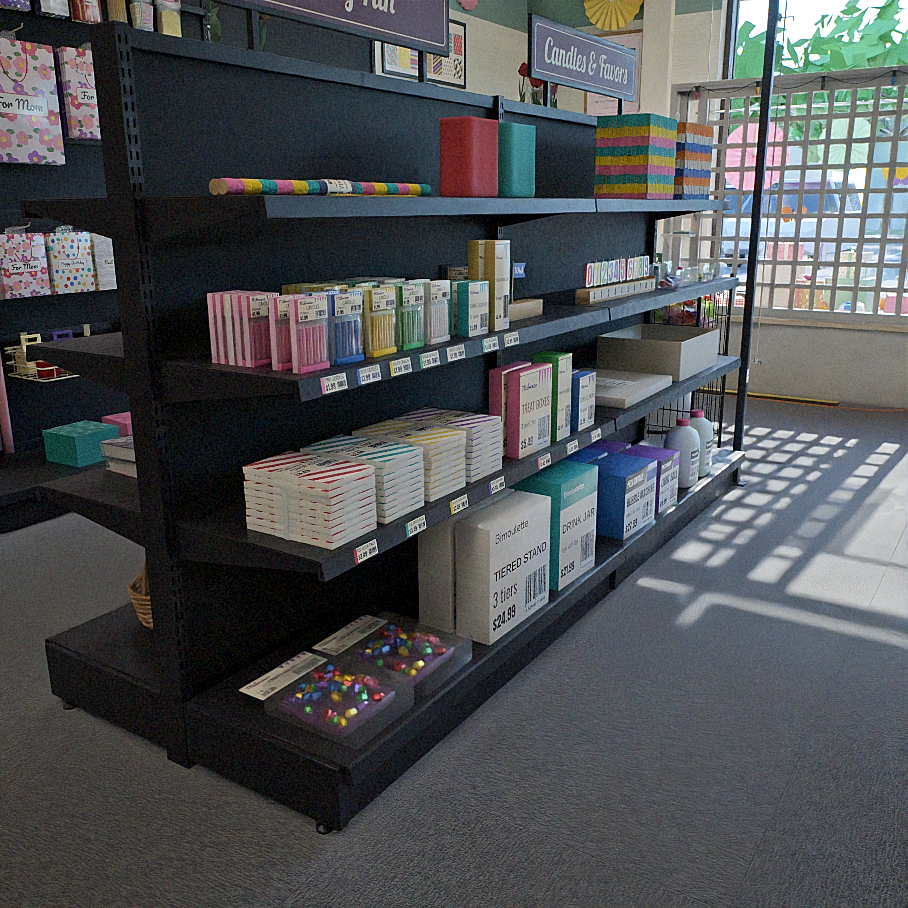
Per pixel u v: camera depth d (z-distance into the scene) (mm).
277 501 1546
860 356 4911
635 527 2613
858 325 4863
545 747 1832
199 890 1454
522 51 6445
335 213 1473
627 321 3415
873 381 4904
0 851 1546
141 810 1649
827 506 3286
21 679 2112
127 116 1447
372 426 1859
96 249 3603
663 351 2925
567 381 2189
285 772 1603
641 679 2093
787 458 3912
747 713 1950
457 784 1717
